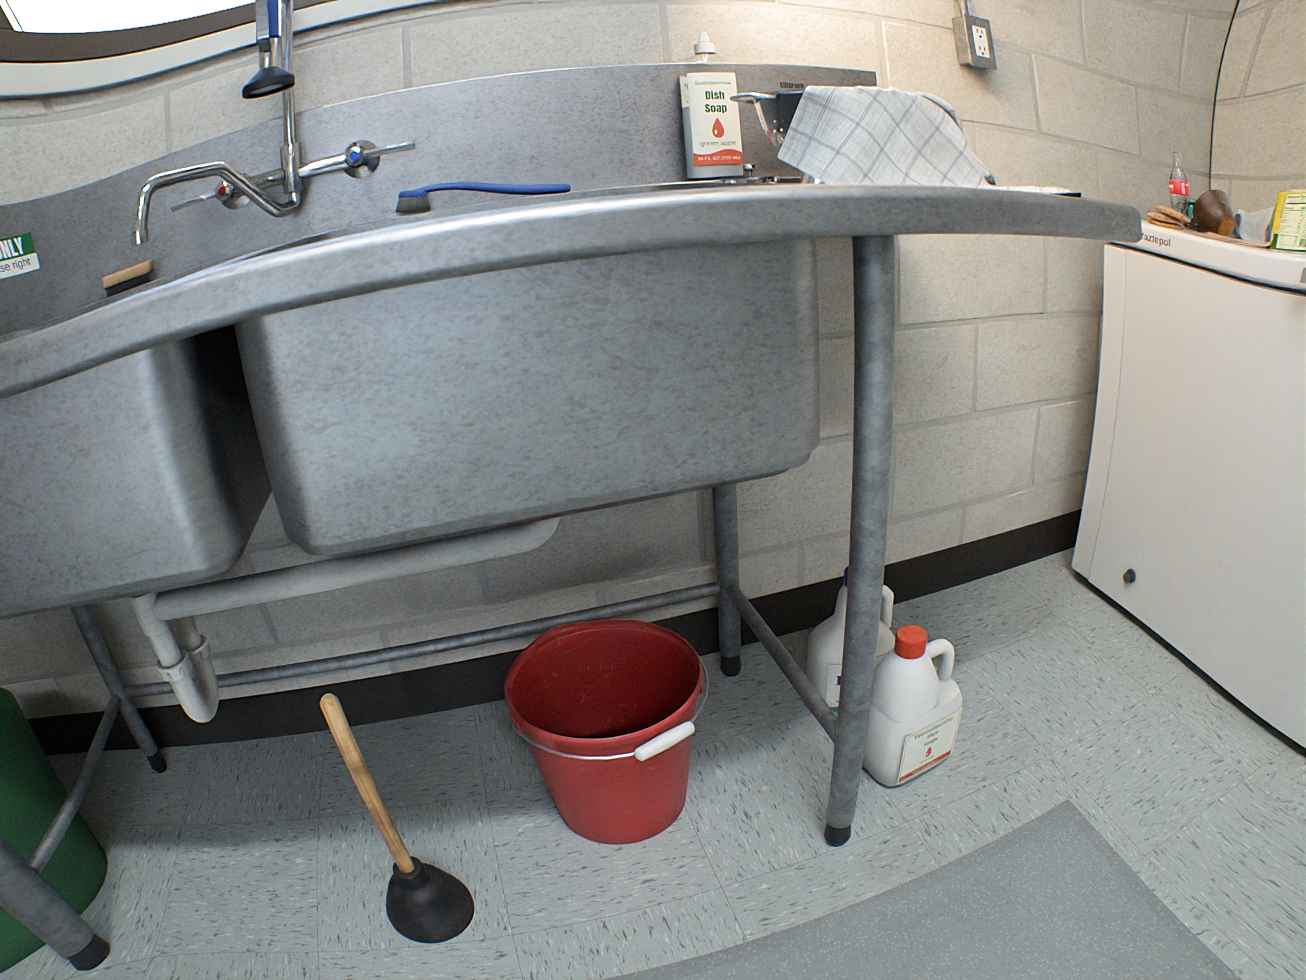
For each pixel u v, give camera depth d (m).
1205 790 0.882
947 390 1.406
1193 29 1.226
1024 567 1.637
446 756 1.239
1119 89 1.240
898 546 1.522
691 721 0.953
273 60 0.695
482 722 1.323
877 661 1.215
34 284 0.820
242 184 0.798
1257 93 1.231
